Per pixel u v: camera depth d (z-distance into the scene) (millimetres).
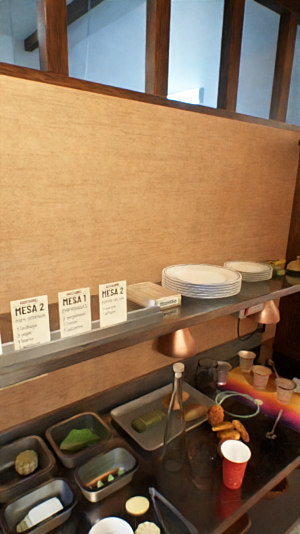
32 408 1092
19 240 949
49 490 897
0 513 811
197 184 1311
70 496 880
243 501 930
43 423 1107
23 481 897
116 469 1016
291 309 1831
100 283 1143
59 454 988
